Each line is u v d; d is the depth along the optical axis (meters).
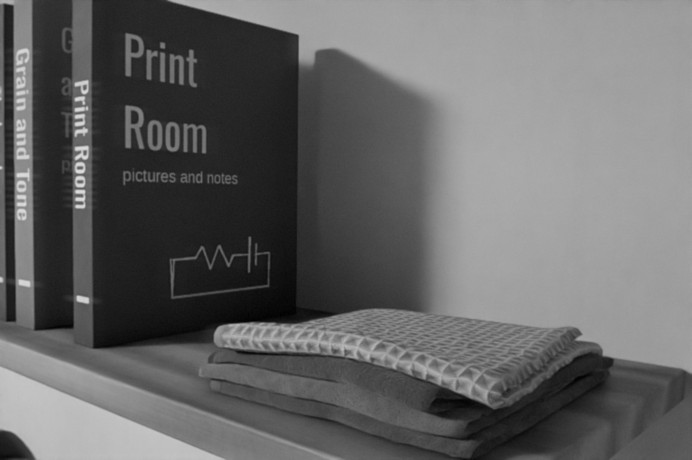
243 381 0.336
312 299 0.622
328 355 0.313
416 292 0.547
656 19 0.422
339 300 0.600
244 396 0.340
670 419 0.423
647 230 0.429
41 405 0.983
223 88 0.522
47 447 0.975
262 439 0.297
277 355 0.335
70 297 0.526
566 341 0.347
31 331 0.503
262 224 0.558
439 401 0.277
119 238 0.460
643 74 0.428
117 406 0.374
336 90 0.596
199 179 0.509
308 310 0.613
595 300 0.452
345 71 0.588
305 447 0.281
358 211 0.583
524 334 0.356
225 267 0.531
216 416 0.319
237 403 0.338
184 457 0.758
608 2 0.441
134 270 0.470
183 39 0.493
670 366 0.423
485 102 0.501
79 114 0.451
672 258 0.420
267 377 0.328
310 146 0.618
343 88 0.590
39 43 0.499
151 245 0.480
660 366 0.421
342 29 0.589
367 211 0.577
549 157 0.471
